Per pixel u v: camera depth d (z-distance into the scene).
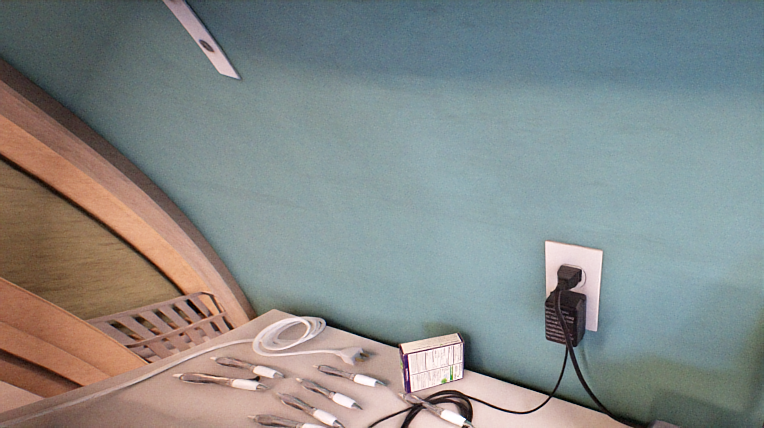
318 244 0.635
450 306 0.591
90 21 0.550
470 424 0.531
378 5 0.395
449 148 0.448
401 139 0.467
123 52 0.558
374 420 0.548
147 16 0.515
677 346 0.470
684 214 0.386
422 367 0.562
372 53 0.423
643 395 0.534
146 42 0.537
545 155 0.408
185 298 1.816
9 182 1.581
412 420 0.548
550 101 0.378
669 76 0.330
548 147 0.403
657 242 0.411
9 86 0.634
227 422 0.550
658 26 0.316
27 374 1.412
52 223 1.624
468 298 0.567
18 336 1.374
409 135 0.459
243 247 0.721
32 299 1.374
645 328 0.474
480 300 0.559
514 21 0.353
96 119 0.647
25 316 1.378
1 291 1.351
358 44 0.425
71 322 1.417
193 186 0.669
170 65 0.543
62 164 1.610
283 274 0.721
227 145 0.588
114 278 1.713
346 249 0.614
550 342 0.550
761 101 0.315
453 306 0.588
